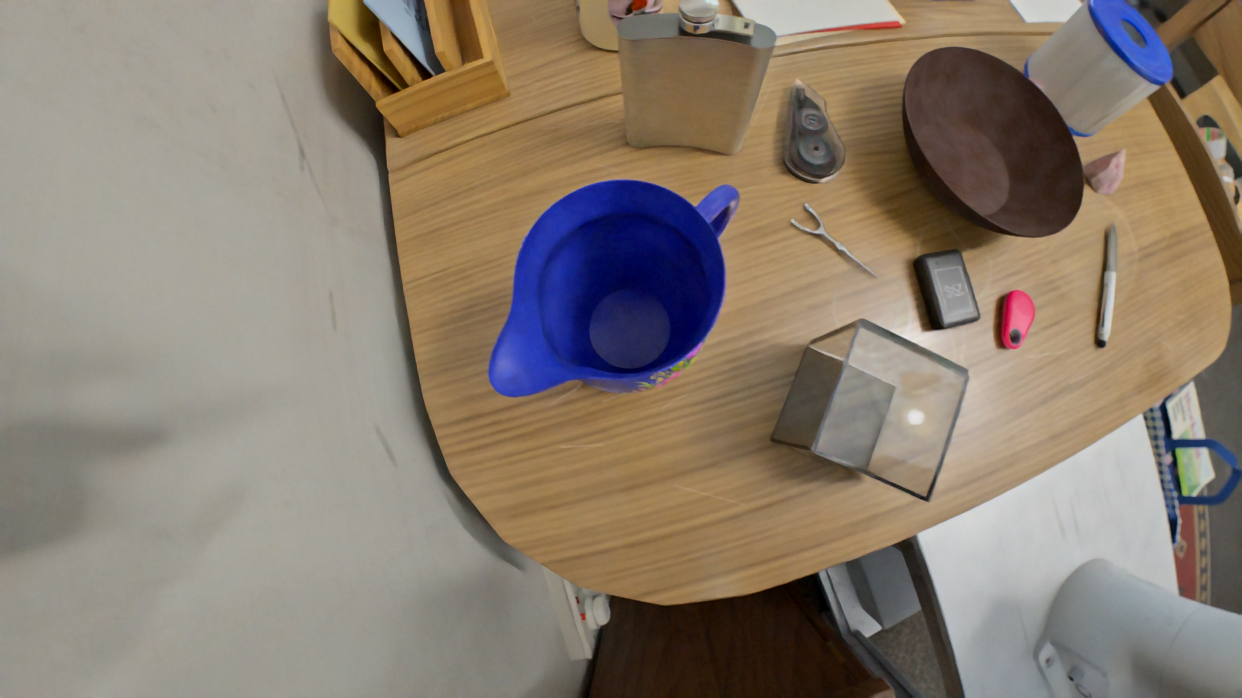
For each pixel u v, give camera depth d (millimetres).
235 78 194
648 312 290
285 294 221
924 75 264
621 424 285
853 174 293
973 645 326
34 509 70
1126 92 205
